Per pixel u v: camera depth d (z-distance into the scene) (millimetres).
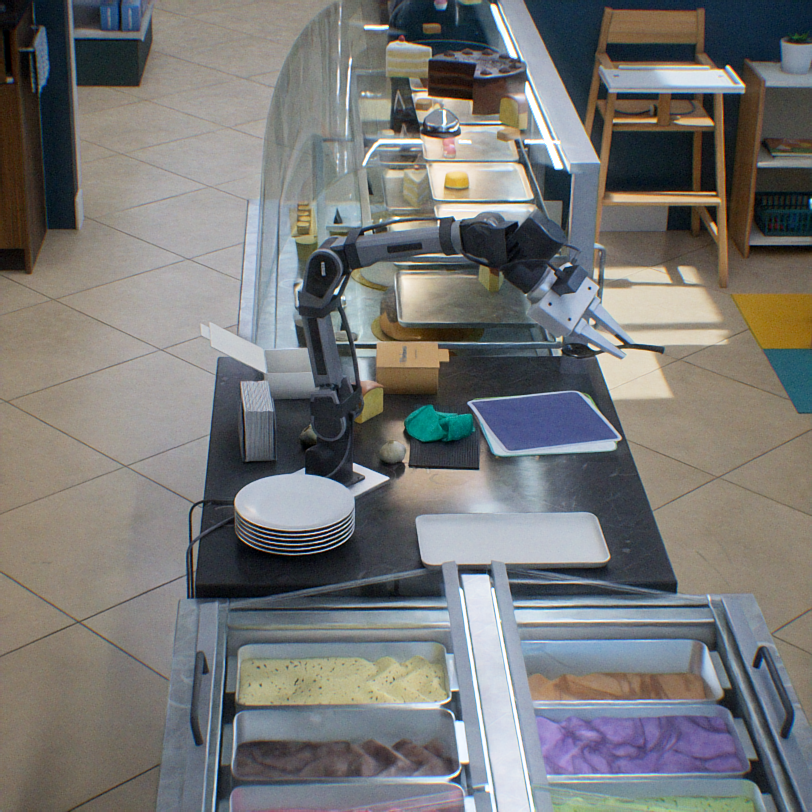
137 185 7685
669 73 6529
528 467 3399
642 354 6181
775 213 7266
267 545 3064
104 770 4055
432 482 3339
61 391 5835
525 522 3202
